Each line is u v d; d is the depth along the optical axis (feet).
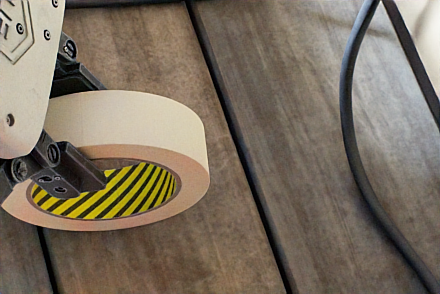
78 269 2.029
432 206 2.144
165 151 1.785
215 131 2.180
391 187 2.155
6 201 1.895
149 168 2.027
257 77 2.241
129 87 2.208
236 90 2.223
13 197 1.884
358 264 2.077
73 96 1.777
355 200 2.136
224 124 2.190
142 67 2.231
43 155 1.634
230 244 2.076
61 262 2.033
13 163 1.593
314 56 2.274
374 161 2.177
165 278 2.035
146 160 1.808
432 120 2.230
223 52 2.261
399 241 2.080
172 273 2.041
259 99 2.219
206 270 2.049
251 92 2.224
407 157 2.187
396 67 2.279
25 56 1.542
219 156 2.156
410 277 2.074
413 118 2.228
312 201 2.128
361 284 2.060
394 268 2.080
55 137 1.753
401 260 2.088
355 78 2.259
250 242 2.081
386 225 2.093
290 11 2.319
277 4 2.324
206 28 2.283
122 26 2.270
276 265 2.073
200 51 2.265
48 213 1.963
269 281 2.049
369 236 2.105
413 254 2.069
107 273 2.031
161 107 1.809
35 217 1.973
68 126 1.755
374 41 2.303
